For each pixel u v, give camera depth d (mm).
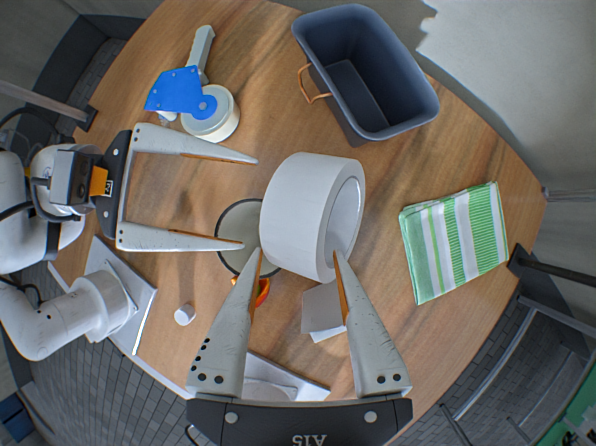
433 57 379
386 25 253
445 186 401
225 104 354
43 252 162
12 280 190
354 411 87
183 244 206
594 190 217
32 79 743
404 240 405
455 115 391
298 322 423
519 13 138
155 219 421
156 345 438
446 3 227
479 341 415
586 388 332
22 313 171
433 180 401
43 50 673
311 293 392
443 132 395
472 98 407
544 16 102
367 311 146
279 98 402
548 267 292
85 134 418
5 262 105
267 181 411
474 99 405
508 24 174
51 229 171
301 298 420
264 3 388
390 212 407
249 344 429
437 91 390
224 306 146
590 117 155
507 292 407
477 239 392
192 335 432
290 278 419
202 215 418
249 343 429
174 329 433
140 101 409
